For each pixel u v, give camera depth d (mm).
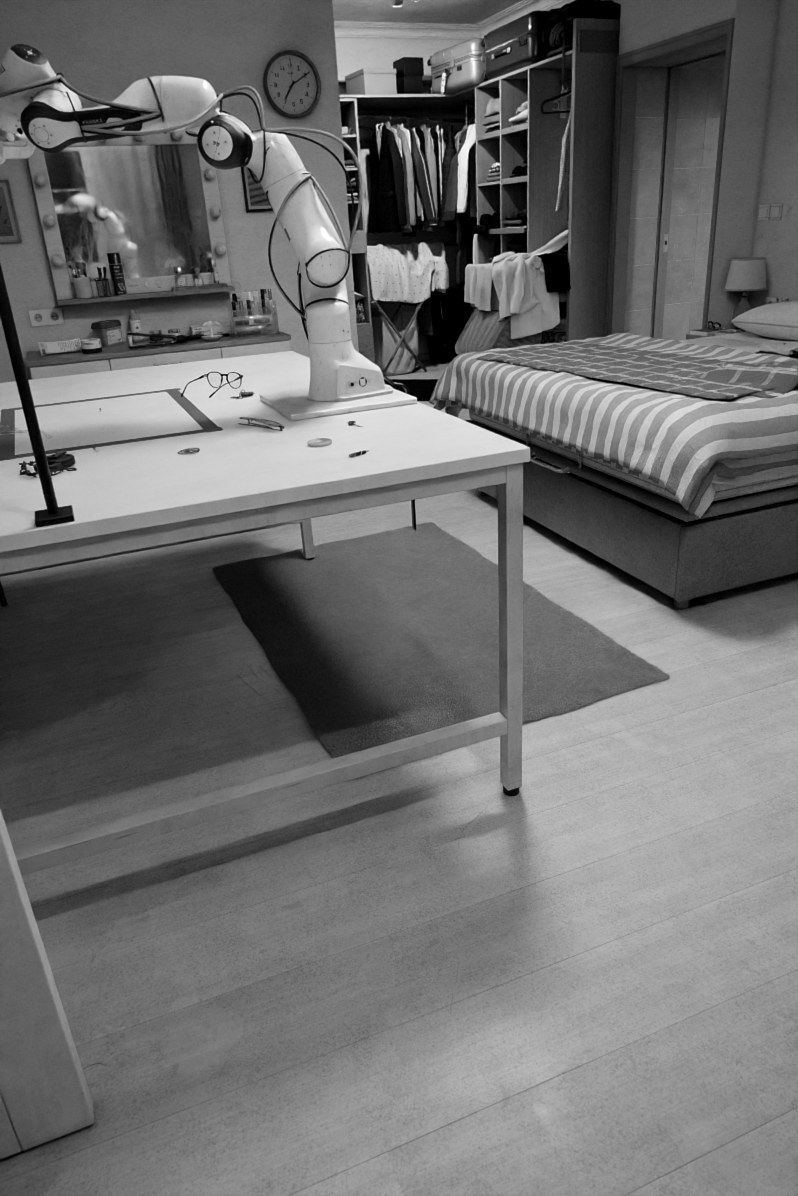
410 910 1668
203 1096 1333
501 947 1571
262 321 4391
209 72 4181
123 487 1537
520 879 1729
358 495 1543
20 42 3858
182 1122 1295
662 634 2684
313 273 1940
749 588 2966
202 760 2185
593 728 2219
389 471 1539
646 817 1883
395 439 1759
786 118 4540
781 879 1688
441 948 1577
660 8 4845
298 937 1621
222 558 3538
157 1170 1231
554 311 5795
